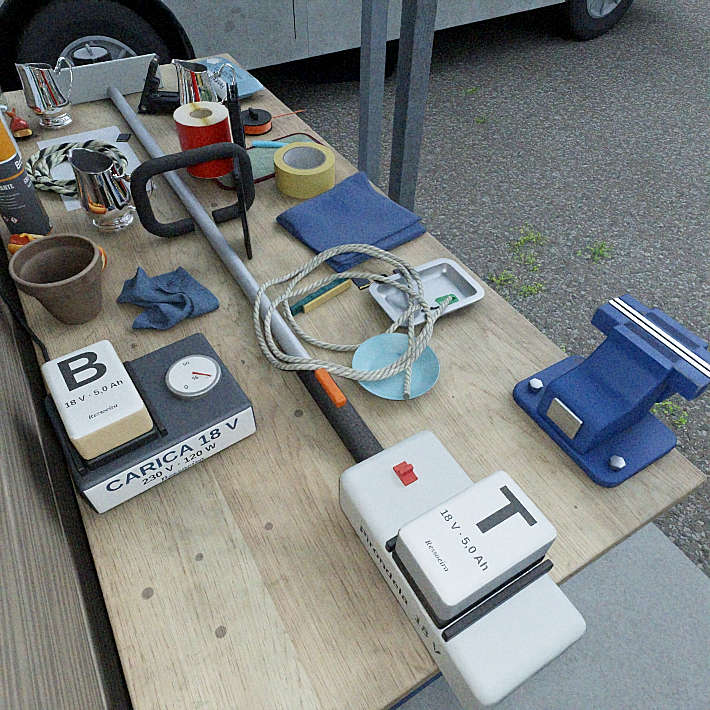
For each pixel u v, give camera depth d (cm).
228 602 54.8
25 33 228.5
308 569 57.0
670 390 66.4
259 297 80.1
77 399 56.1
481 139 297.4
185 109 103.1
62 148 113.0
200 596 55.2
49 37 231.7
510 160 282.8
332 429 68.7
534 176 272.6
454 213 250.4
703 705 123.5
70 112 124.7
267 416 69.9
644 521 61.4
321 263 90.6
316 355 77.0
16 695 33.6
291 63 360.6
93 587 62.4
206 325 80.6
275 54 281.9
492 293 86.3
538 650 45.6
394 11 300.3
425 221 246.0
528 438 68.2
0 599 36.9
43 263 78.8
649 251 233.2
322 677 50.6
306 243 92.9
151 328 79.4
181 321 81.1
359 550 58.5
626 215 250.8
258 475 64.2
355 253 88.9
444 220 246.7
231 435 65.1
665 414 176.5
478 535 45.5
